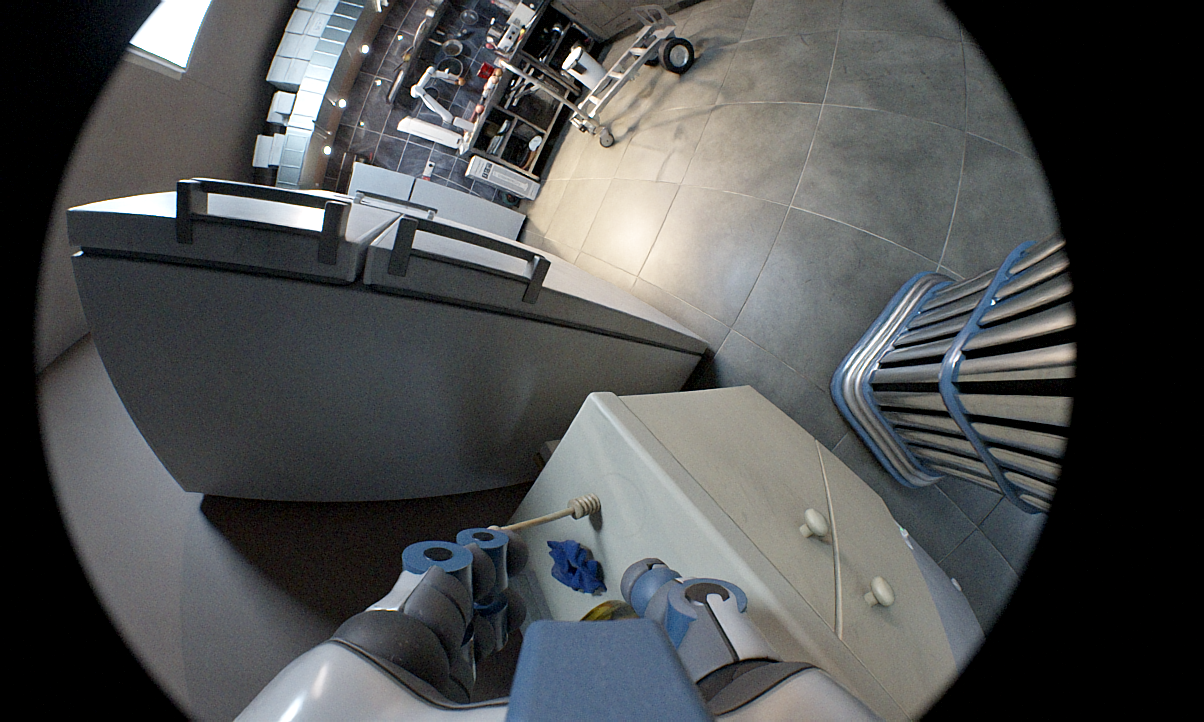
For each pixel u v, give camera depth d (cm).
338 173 174.9
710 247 97.5
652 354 72.2
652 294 123.2
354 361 32.5
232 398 22.0
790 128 59.3
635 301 99.1
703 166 97.9
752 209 80.0
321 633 20.0
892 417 26.3
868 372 35.1
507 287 39.5
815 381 59.9
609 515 19.7
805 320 64.4
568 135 207.0
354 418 37.0
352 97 137.1
